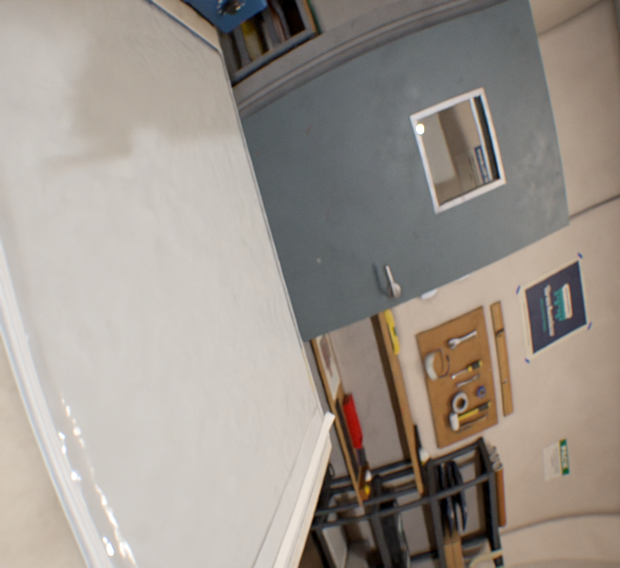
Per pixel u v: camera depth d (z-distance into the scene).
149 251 0.209
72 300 0.138
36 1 0.142
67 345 0.129
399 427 2.257
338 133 1.430
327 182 1.496
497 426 2.061
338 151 1.451
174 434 0.187
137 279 0.192
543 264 1.849
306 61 1.430
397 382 1.866
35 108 0.131
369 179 1.456
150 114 0.238
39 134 0.131
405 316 2.153
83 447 0.122
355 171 1.459
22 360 0.106
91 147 0.169
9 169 0.114
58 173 0.141
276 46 1.512
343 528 2.425
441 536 1.859
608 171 1.634
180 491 0.175
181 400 0.203
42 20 0.143
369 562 2.269
